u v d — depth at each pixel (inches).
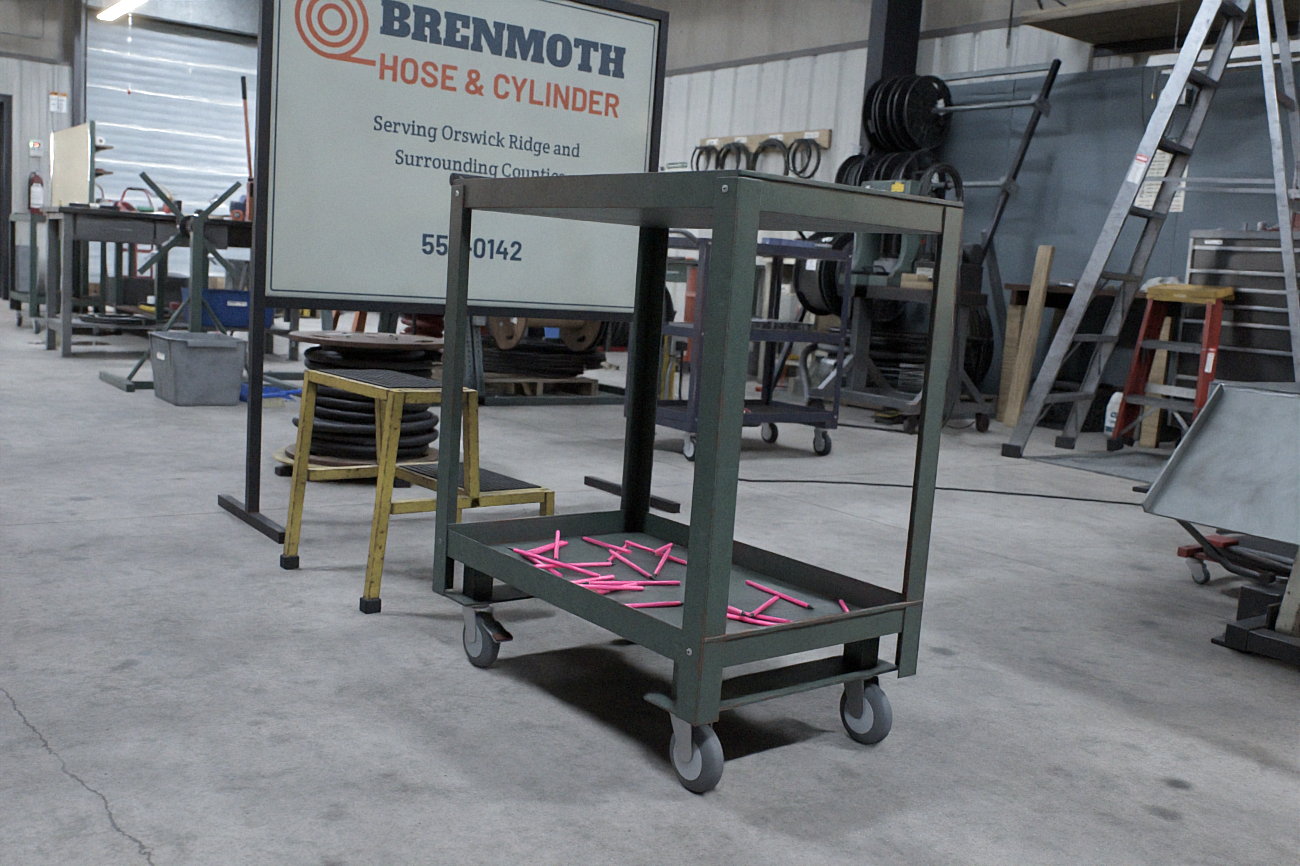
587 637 94.01
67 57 495.04
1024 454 224.74
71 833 57.33
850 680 73.19
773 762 72.01
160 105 513.38
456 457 86.21
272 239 121.56
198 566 106.54
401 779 66.03
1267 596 108.40
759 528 140.23
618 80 143.07
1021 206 301.14
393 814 61.80
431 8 127.89
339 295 126.62
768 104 375.81
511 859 57.99
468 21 130.61
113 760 65.73
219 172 531.35
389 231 128.85
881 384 274.13
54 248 289.99
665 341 252.33
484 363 265.31
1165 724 83.27
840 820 64.77
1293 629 101.02
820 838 62.49
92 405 202.75
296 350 310.07
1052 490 183.95
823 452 203.32
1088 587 122.29
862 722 75.30
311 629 91.10
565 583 73.46
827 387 264.03
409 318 314.79
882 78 312.30
